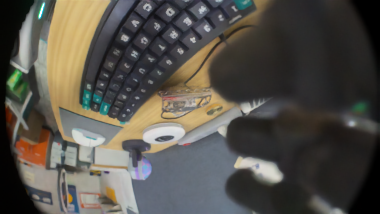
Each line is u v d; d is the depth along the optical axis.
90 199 1.099
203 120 0.362
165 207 0.426
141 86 0.137
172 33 0.092
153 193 0.510
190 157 0.455
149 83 0.135
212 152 0.404
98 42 0.073
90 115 0.181
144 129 0.295
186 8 0.080
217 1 0.072
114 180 0.951
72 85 0.108
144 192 0.559
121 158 0.731
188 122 0.343
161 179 0.510
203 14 0.082
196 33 0.107
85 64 0.089
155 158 0.589
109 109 0.165
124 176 0.766
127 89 0.133
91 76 0.098
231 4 0.075
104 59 0.098
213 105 0.280
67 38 0.057
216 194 0.326
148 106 0.221
